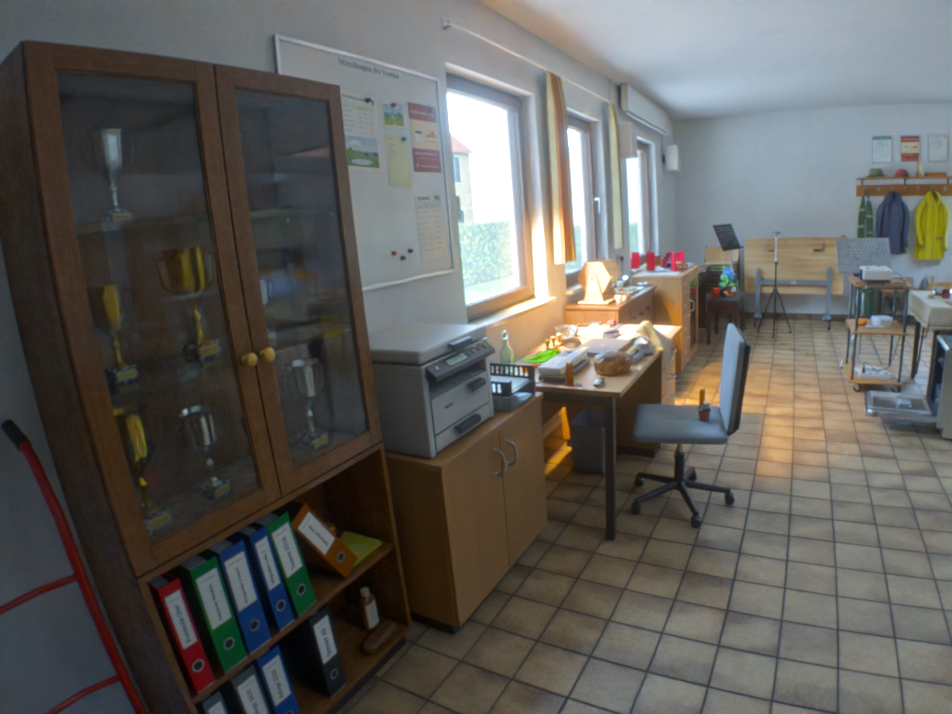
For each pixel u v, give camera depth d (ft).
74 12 3.637
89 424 3.169
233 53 5.008
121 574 3.603
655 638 6.055
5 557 3.483
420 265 7.878
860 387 13.079
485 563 6.752
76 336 3.072
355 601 6.662
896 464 9.255
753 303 23.077
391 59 7.073
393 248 7.337
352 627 6.282
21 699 3.483
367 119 6.717
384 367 5.924
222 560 4.116
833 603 6.117
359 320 5.327
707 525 8.257
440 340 6.085
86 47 2.914
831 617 5.891
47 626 3.730
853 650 5.315
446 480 5.887
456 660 6.027
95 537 3.701
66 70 2.842
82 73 2.932
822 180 20.443
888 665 4.988
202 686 3.915
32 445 3.695
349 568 5.448
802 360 16.390
